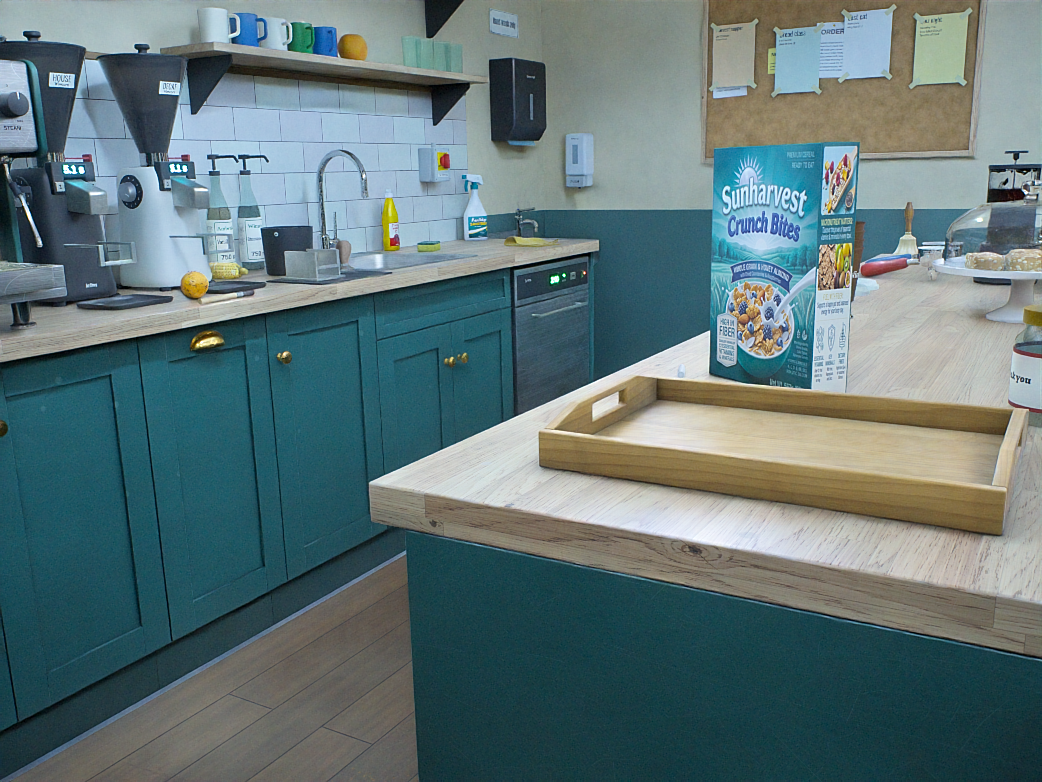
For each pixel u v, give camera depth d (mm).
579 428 967
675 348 1508
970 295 2012
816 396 1043
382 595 2785
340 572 2812
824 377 1138
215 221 2794
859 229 1908
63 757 2039
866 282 2136
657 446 854
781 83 3986
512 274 3365
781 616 709
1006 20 3560
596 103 4447
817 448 928
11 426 1836
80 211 2190
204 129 2866
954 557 688
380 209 3607
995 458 883
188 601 2243
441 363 3043
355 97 3428
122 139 2629
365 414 2740
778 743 732
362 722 2141
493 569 837
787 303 1152
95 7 2531
